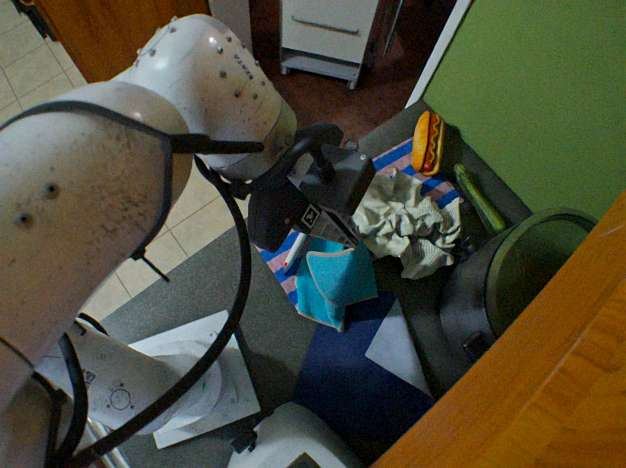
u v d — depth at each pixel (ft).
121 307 2.028
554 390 0.335
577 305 0.435
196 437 1.844
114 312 2.015
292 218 1.022
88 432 1.794
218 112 0.703
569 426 0.300
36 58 6.136
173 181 0.548
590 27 1.446
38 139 0.408
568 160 1.970
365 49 5.300
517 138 2.187
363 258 1.880
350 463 1.365
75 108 0.436
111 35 4.130
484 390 0.436
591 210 2.025
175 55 0.631
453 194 2.399
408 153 2.474
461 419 0.415
